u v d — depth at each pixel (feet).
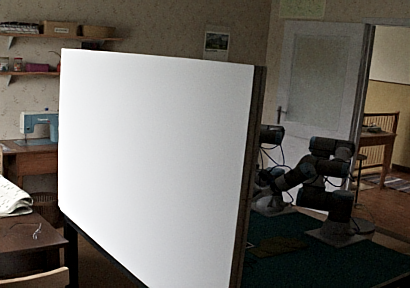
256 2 15.704
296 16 15.304
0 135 11.849
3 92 11.609
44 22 11.294
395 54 21.531
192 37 14.581
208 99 3.592
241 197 3.400
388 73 21.948
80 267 10.145
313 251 5.740
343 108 14.000
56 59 12.224
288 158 15.654
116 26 12.988
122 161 4.851
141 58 4.373
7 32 10.703
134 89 4.524
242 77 3.260
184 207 3.981
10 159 11.128
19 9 11.265
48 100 12.398
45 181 12.939
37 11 11.555
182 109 3.886
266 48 16.507
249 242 5.904
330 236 6.071
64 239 6.184
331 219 6.105
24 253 5.778
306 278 5.000
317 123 14.751
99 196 5.416
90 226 5.734
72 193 6.144
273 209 7.037
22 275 9.485
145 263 4.645
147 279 4.646
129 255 4.922
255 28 15.976
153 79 4.223
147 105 4.344
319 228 6.471
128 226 4.873
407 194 17.908
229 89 3.383
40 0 11.517
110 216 5.217
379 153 22.784
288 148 15.604
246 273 5.041
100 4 12.521
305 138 15.077
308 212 15.073
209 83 3.566
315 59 14.504
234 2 15.166
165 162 4.167
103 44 12.908
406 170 21.626
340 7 13.918
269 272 5.098
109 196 5.188
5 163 11.238
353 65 13.580
